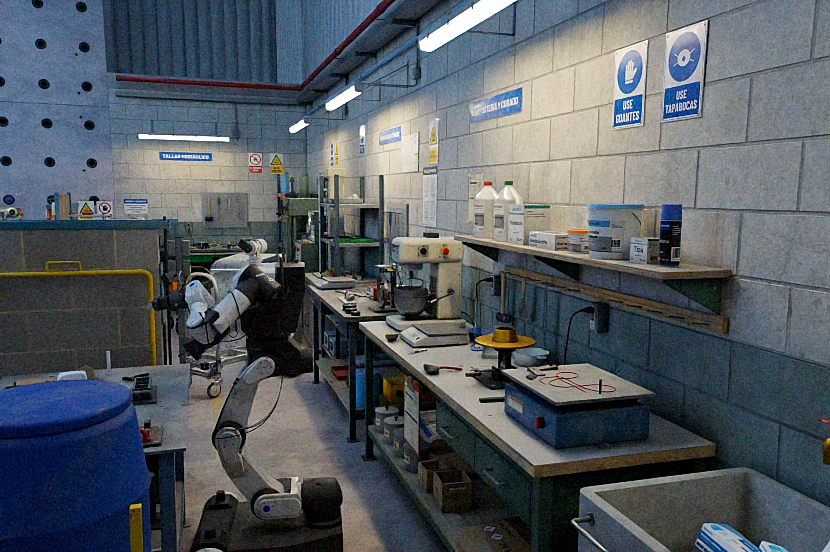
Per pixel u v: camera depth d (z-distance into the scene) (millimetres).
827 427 1837
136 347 3500
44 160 9153
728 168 2136
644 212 2535
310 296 7039
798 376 1916
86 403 1825
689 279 2131
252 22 13992
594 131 2834
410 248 3869
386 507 3615
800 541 1868
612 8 2693
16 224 3267
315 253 7919
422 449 3490
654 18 2453
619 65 2650
